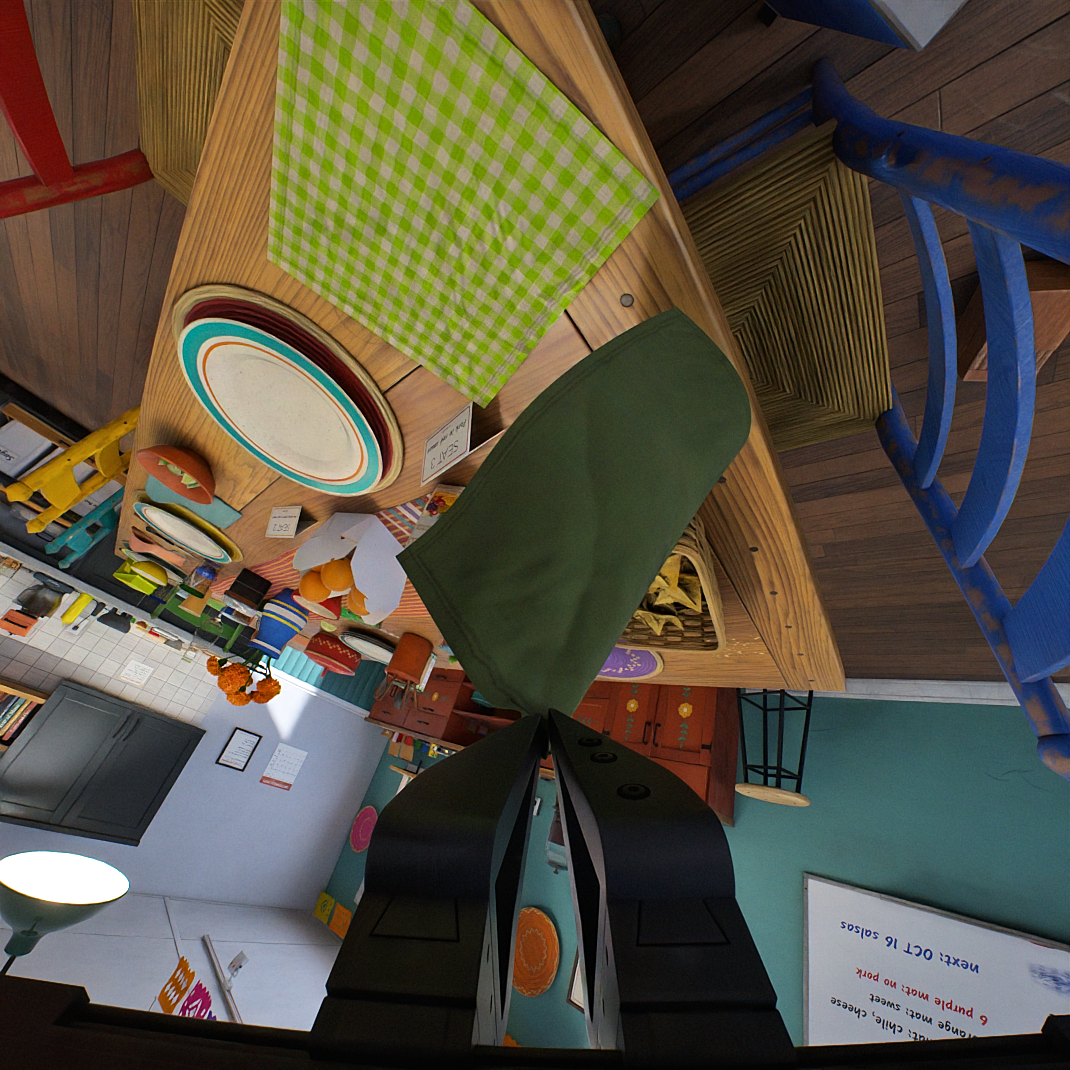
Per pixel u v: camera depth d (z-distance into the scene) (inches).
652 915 2.08
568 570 5.86
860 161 12.03
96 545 95.81
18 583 98.70
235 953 98.33
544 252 10.11
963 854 60.80
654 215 8.78
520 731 4.24
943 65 20.41
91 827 94.07
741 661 26.40
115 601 96.63
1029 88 19.94
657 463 6.67
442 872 2.23
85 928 84.46
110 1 28.13
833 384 21.34
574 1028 78.12
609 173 8.33
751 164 26.93
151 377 19.77
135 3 16.14
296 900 135.90
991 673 68.15
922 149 9.36
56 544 44.51
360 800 159.92
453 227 10.19
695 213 17.63
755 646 24.15
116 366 71.14
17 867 42.38
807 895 69.49
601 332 11.55
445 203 9.75
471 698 135.66
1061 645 10.87
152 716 107.46
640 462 6.56
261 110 9.01
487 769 3.22
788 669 25.39
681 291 9.96
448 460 15.58
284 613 43.07
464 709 137.18
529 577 5.99
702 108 25.33
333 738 156.57
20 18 13.97
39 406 92.28
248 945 103.96
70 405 90.29
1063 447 34.72
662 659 29.60
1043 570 11.56
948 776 67.33
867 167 11.74
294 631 44.16
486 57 7.27
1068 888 52.21
